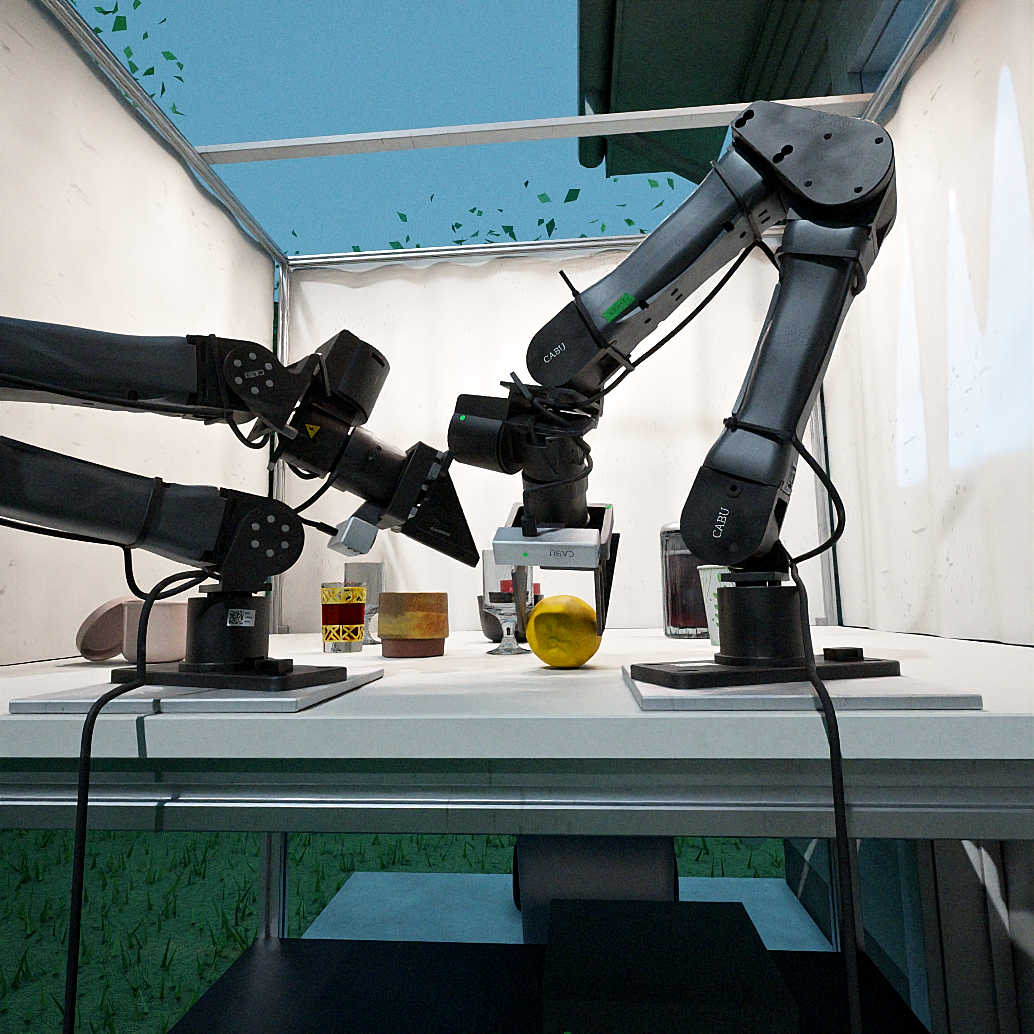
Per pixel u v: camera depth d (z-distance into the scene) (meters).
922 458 1.109
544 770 0.417
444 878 2.290
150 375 0.509
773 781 0.404
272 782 0.430
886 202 0.492
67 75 0.991
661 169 2.955
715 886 2.188
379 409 1.635
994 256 0.906
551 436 0.585
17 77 0.902
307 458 0.592
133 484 0.496
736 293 1.580
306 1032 1.105
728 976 0.890
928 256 1.053
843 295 0.474
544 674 0.631
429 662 0.774
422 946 1.373
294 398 0.566
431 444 1.615
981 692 0.470
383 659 0.825
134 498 0.494
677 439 1.560
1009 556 0.888
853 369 1.381
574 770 0.415
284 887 1.461
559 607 0.661
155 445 1.172
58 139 0.968
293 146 1.260
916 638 1.017
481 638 1.227
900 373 1.171
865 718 0.395
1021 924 1.203
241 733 0.426
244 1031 1.111
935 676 0.563
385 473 0.608
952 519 1.009
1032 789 0.401
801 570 1.498
